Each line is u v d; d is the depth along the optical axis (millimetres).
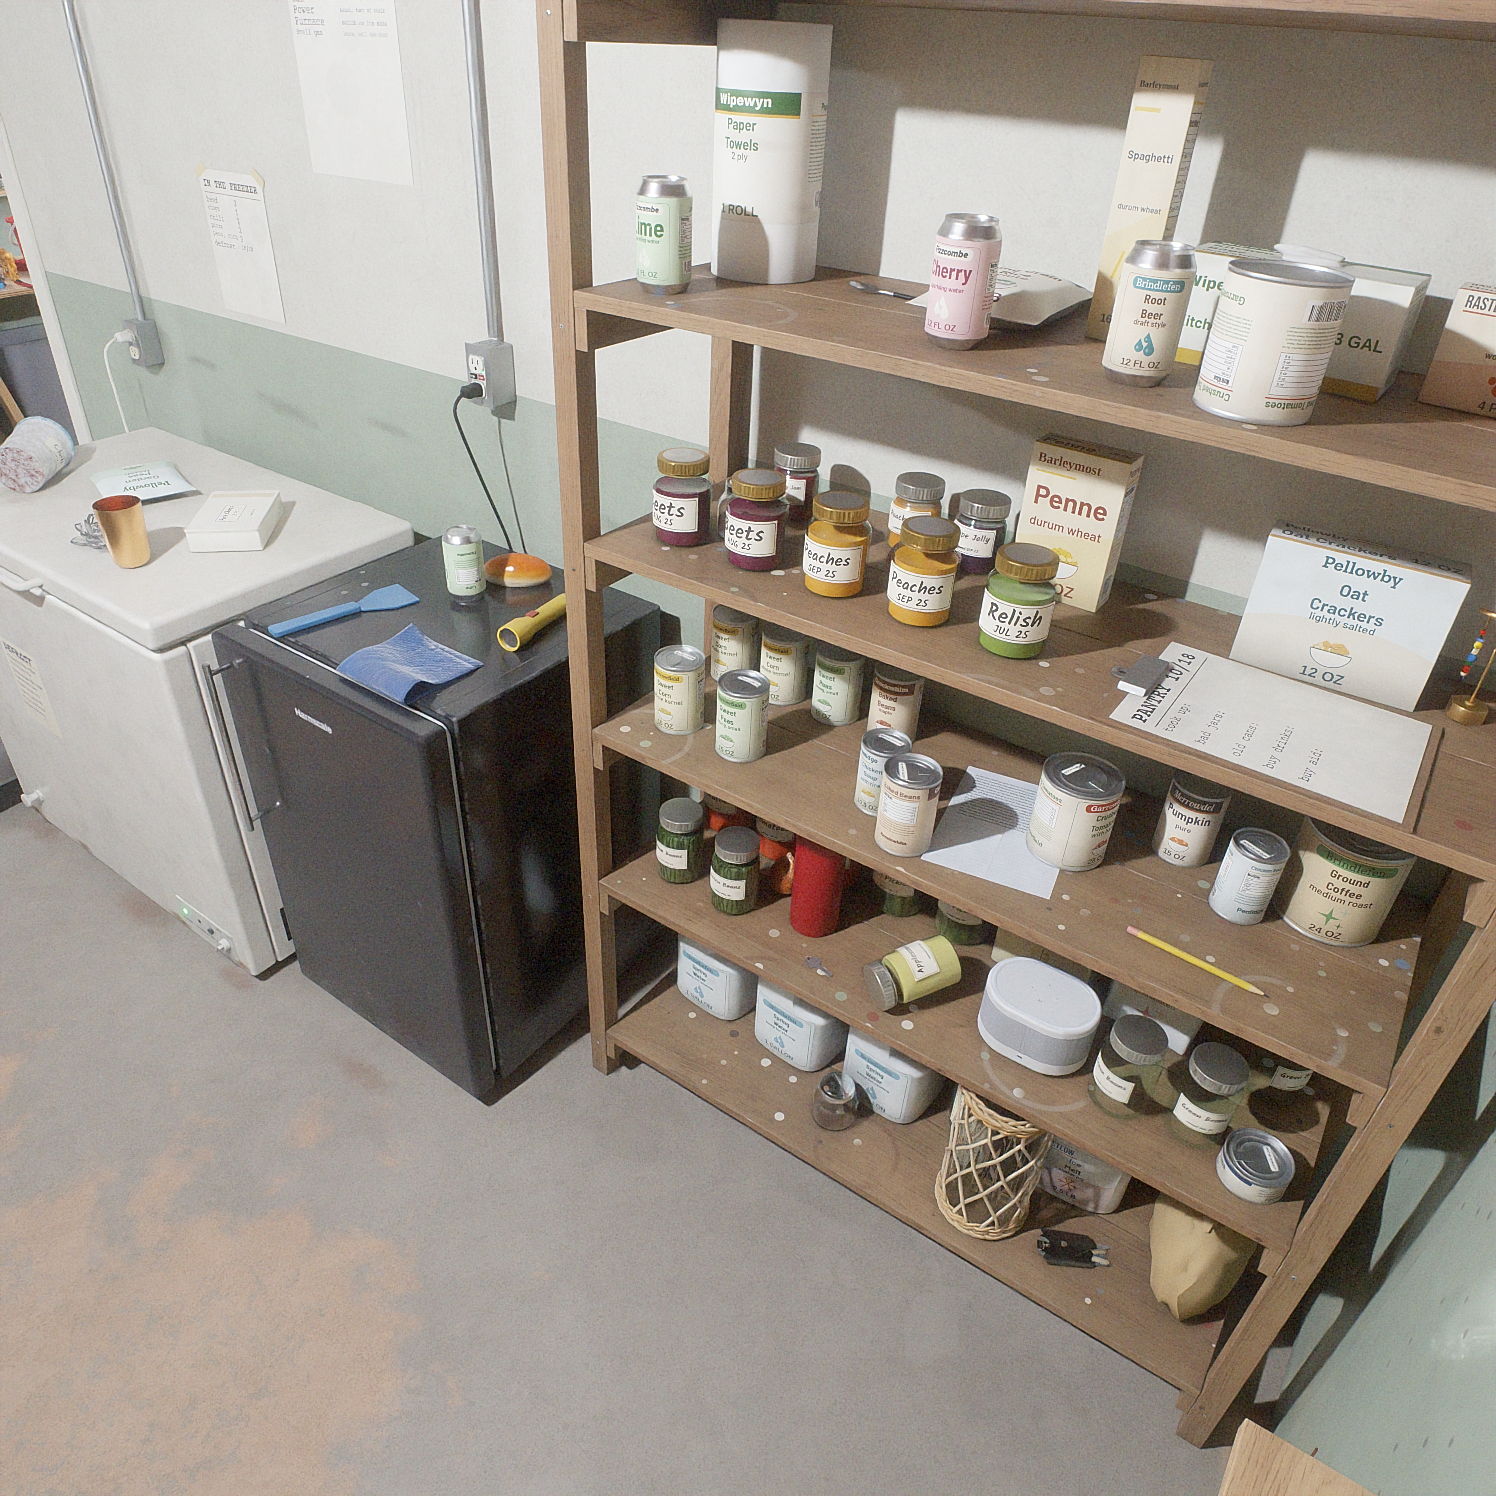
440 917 1691
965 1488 1478
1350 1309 1398
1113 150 1190
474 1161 1879
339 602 1814
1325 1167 1639
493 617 1792
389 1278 1694
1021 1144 1515
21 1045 2034
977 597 1339
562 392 1326
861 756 1425
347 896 1861
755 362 1588
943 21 1230
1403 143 1037
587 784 1660
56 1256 1691
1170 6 820
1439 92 1003
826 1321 1670
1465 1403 869
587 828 1713
